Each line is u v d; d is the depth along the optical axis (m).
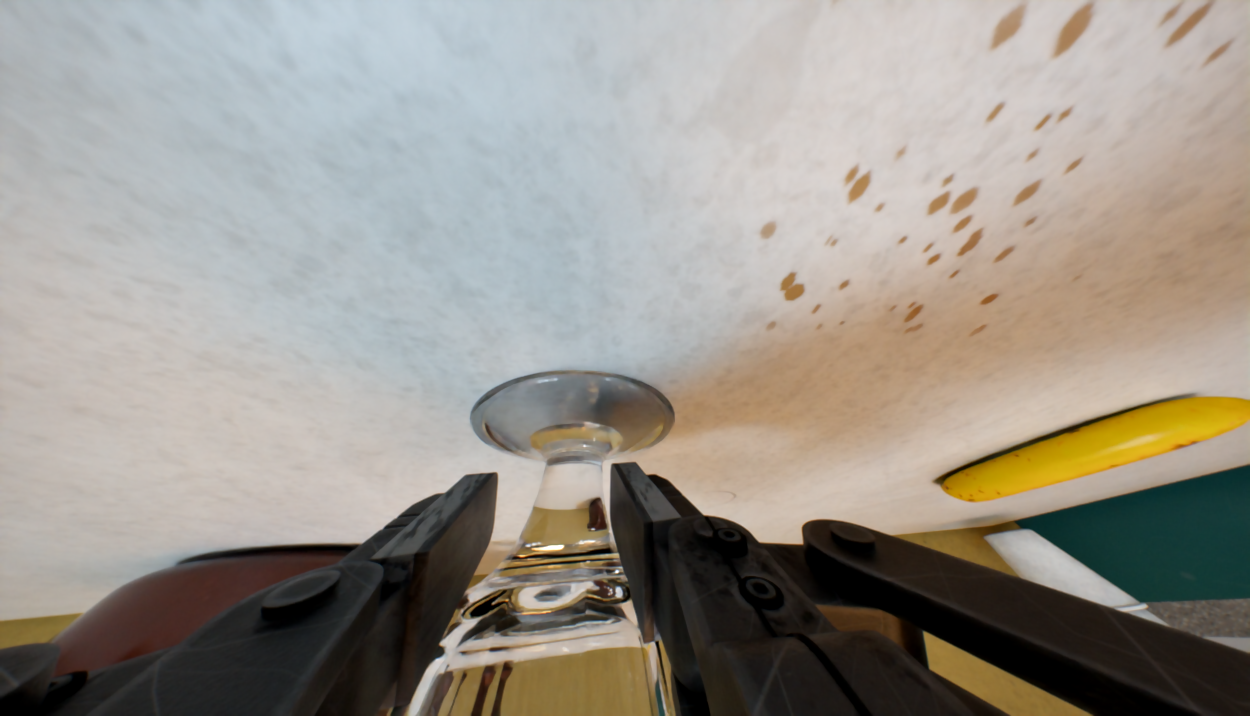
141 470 0.107
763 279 0.070
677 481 0.173
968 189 0.058
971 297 0.081
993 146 0.053
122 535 0.152
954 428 0.153
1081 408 0.149
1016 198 0.060
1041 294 0.083
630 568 0.050
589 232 0.057
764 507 0.242
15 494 0.111
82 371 0.071
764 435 0.136
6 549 0.150
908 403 0.126
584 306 0.071
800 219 0.060
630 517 0.052
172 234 0.051
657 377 0.095
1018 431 0.165
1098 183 0.060
